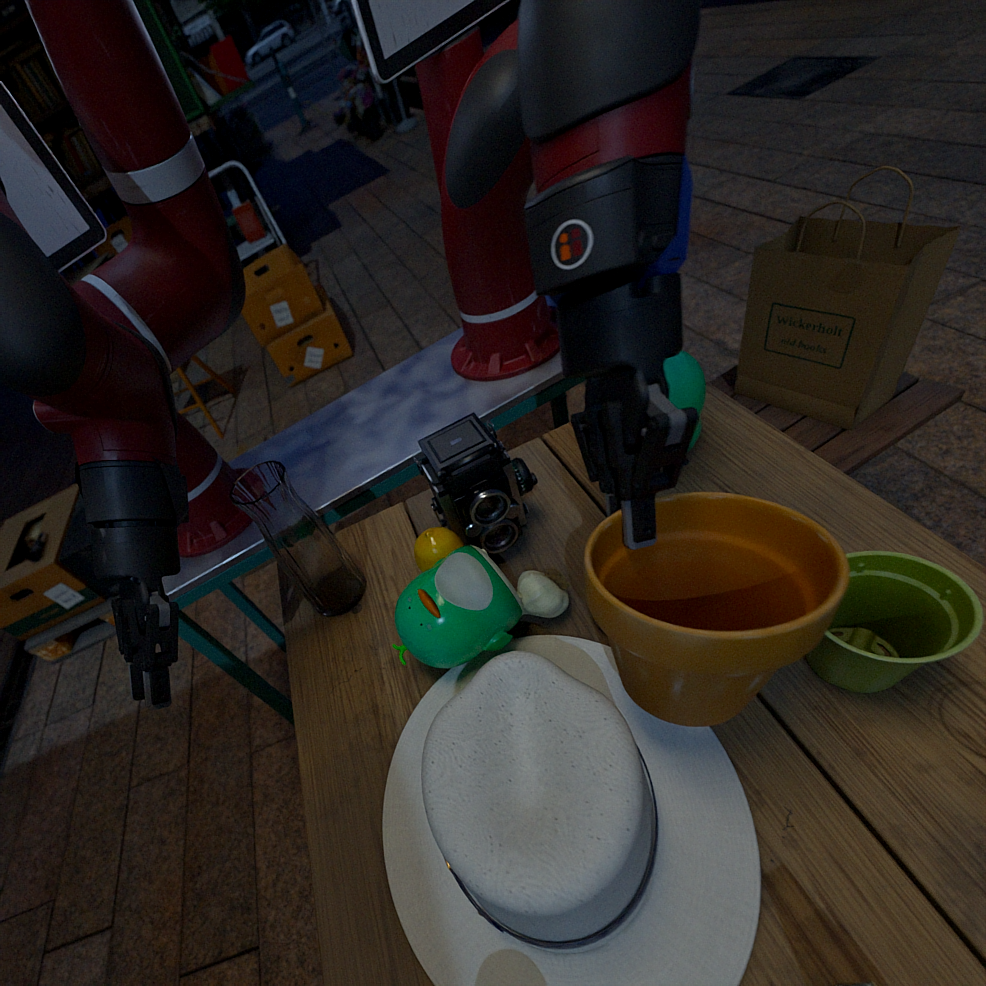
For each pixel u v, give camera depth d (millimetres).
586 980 363
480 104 581
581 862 302
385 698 565
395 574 672
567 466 678
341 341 2770
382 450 848
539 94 284
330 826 501
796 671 433
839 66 2791
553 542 609
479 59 610
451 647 492
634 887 342
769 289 867
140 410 449
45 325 337
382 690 573
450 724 389
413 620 498
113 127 515
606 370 324
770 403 993
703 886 370
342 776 528
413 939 416
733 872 368
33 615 1984
